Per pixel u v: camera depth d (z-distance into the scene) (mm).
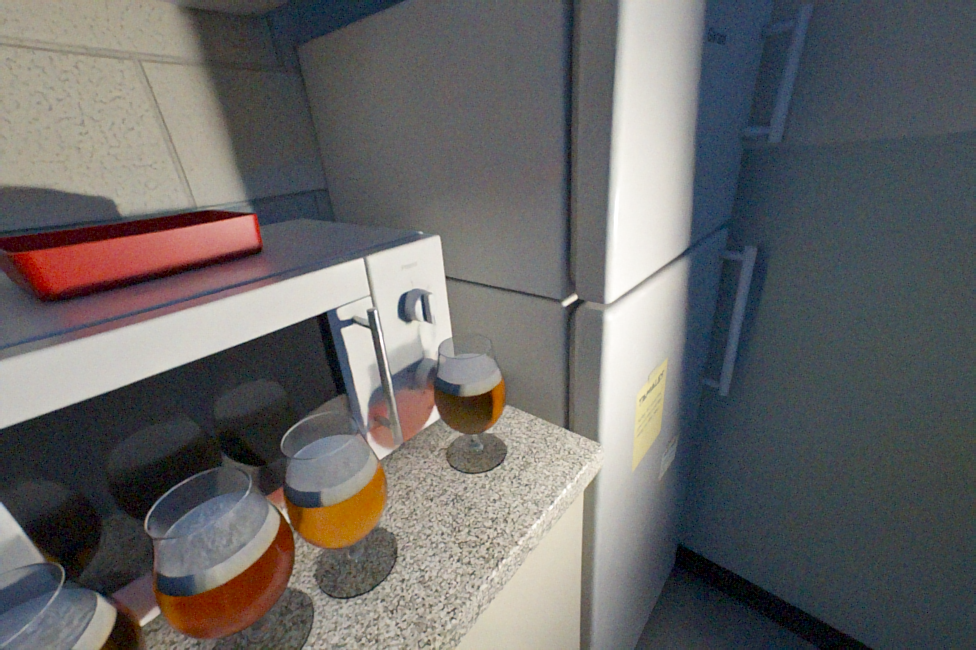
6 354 283
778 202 835
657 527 1000
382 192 716
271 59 711
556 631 625
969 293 724
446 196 620
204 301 355
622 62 407
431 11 522
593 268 504
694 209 669
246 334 377
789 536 1072
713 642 1151
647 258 565
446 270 681
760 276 900
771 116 734
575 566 626
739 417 1041
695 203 666
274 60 715
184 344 343
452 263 665
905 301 773
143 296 375
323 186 825
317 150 800
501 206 560
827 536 1012
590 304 547
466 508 472
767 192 840
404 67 583
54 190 565
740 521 1144
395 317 500
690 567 1309
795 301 876
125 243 398
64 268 372
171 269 432
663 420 820
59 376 294
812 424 941
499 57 484
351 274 443
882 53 690
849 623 1060
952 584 897
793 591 1122
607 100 424
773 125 732
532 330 605
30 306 371
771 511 1077
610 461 638
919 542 902
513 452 548
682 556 1314
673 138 539
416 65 568
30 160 546
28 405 287
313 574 414
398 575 405
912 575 934
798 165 796
